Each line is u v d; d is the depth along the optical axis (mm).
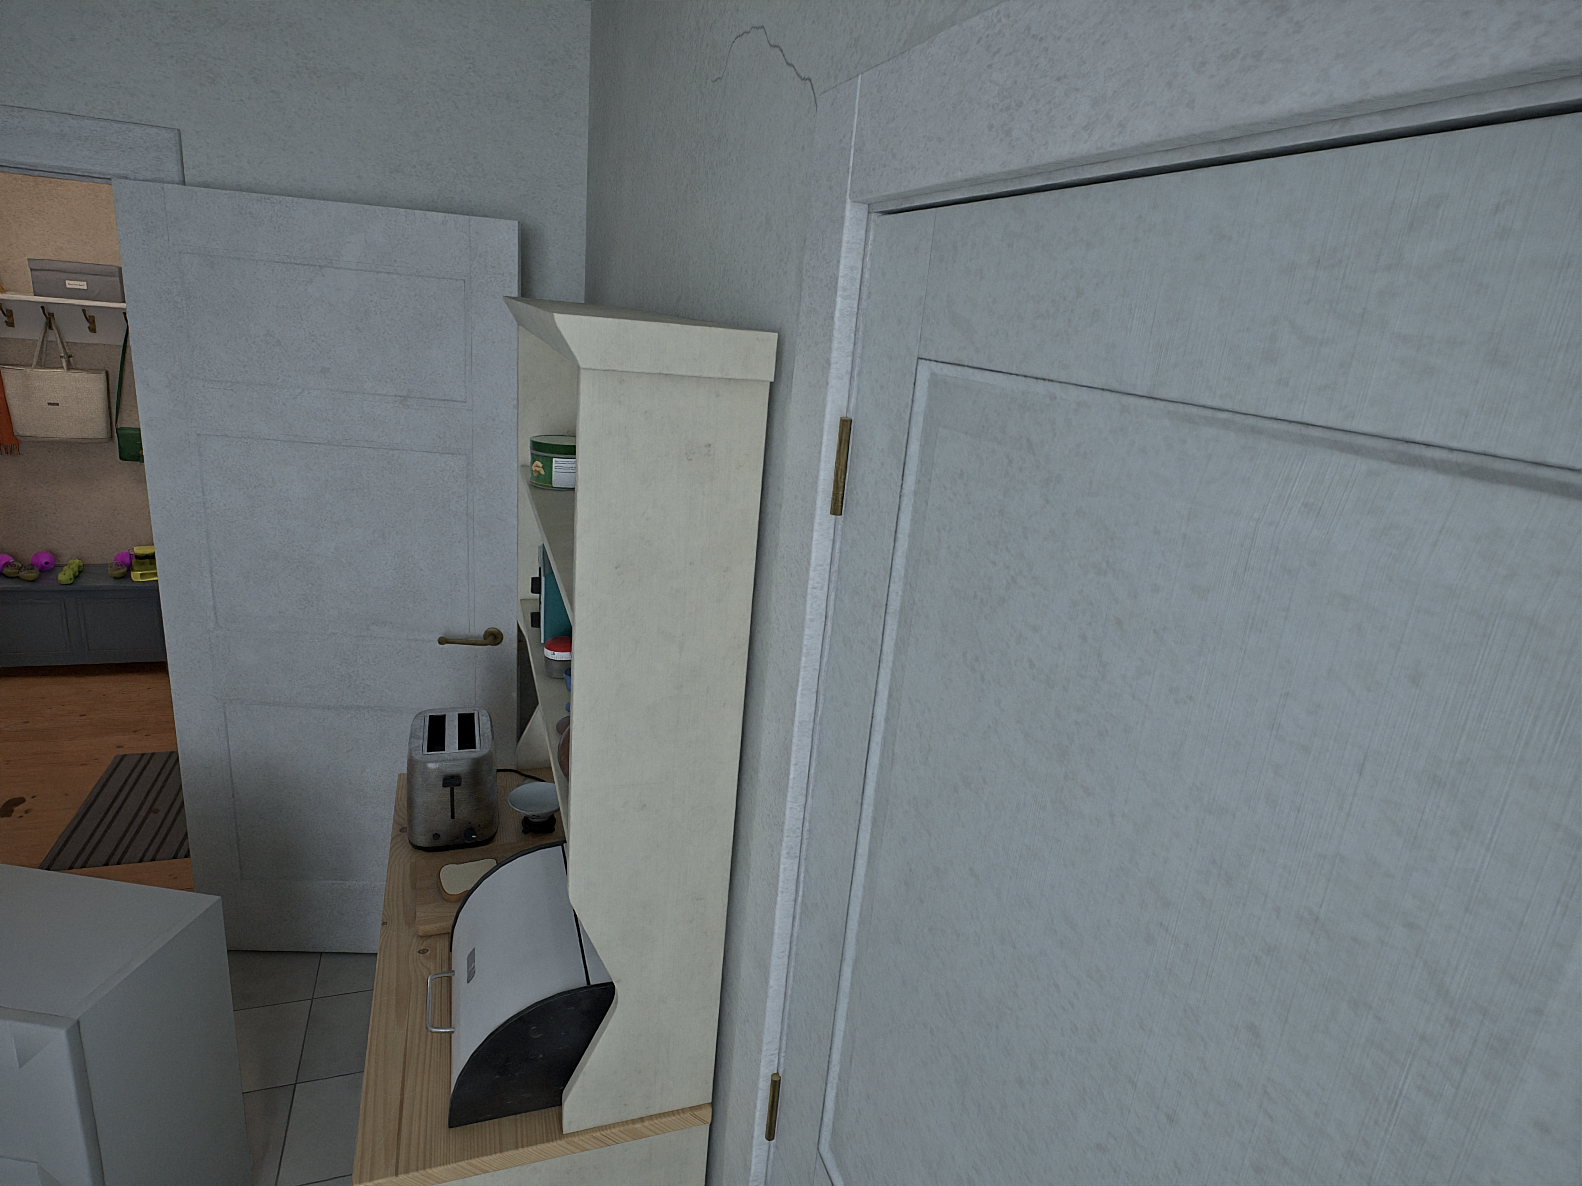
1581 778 296
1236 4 390
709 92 1272
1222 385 431
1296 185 392
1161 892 476
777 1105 1061
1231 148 421
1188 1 415
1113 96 463
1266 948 414
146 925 1664
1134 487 490
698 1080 1248
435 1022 1359
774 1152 1087
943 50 623
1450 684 335
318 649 2426
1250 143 411
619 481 961
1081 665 534
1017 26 541
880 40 764
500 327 2224
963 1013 667
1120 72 458
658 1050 1209
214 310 2164
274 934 2670
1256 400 413
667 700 1058
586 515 960
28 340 4104
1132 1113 499
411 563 2383
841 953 879
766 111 1043
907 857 748
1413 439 346
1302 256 389
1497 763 320
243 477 2284
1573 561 301
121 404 4294
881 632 784
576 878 1089
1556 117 299
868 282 801
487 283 2192
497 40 2284
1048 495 561
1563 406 299
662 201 1569
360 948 2708
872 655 802
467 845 1774
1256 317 412
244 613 2386
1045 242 559
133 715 3976
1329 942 384
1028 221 575
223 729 2475
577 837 1072
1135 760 492
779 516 1023
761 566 1087
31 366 4118
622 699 1038
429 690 2486
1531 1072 312
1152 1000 483
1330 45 349
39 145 2043
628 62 1849
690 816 1116
